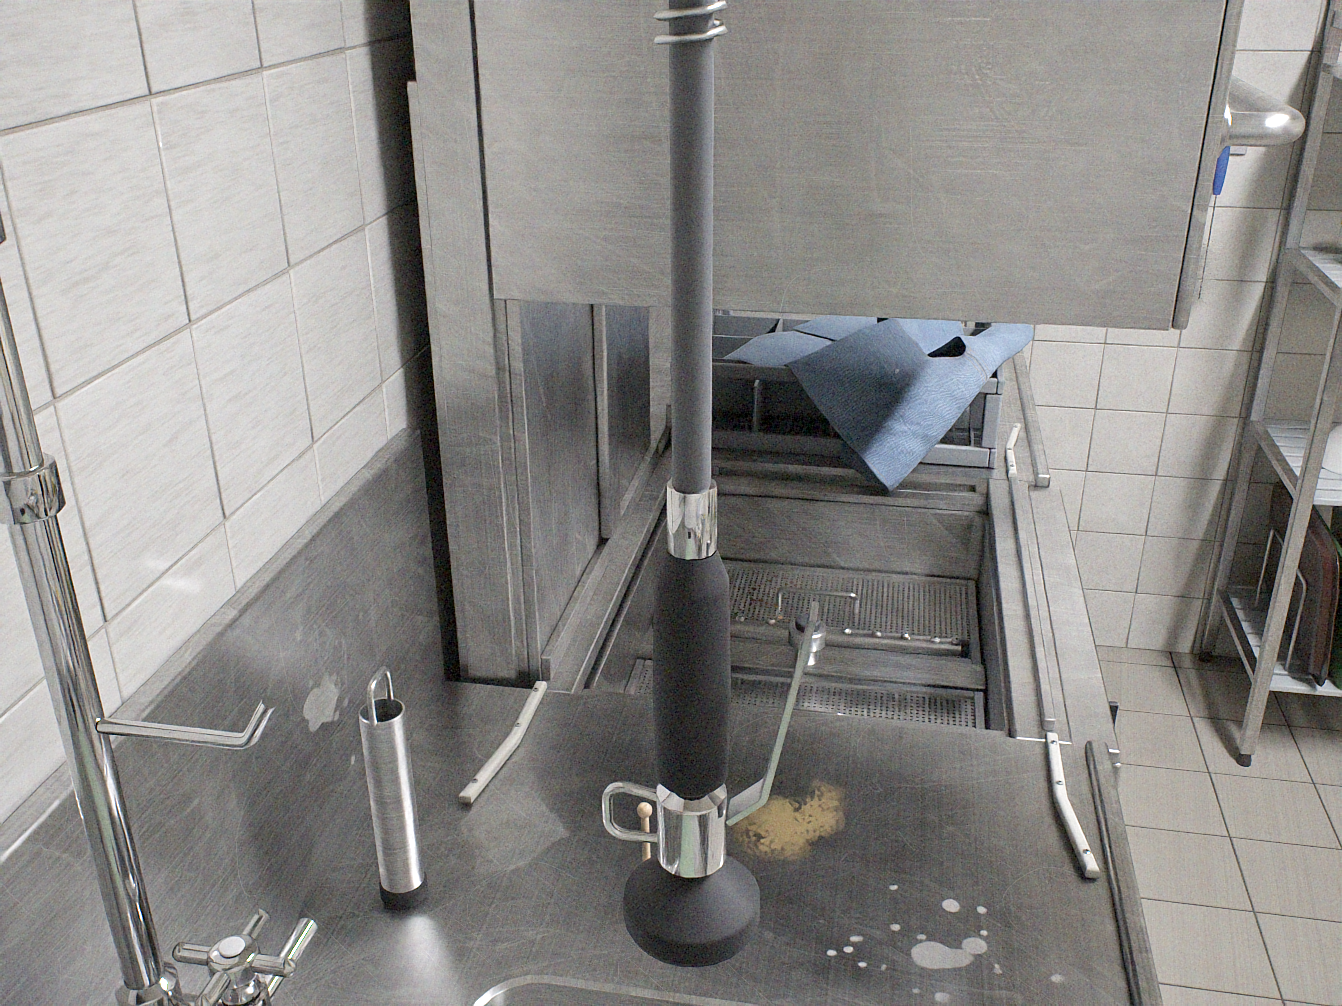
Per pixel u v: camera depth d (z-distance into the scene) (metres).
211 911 0.915
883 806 1.184
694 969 1.004
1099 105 1.018
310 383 1.063
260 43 0.942
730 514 1.904
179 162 0.849
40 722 0.748
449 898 1.078
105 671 0.808
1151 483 2.872
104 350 0.783
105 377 0.787
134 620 0.835
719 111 1.076
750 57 1.053
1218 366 2.733
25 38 0.694
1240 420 2.774
